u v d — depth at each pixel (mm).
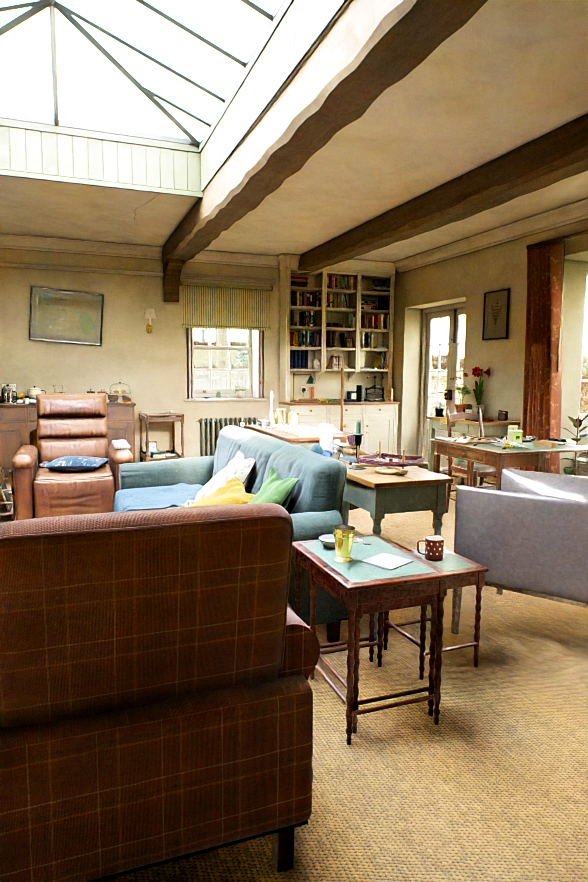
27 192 4952
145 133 4703
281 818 1447
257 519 1345
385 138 3741
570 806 1747
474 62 2816
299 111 2911
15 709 1257
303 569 2627
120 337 7109
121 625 1281
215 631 1366
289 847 1505
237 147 3914
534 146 3726
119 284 7043
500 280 6156
